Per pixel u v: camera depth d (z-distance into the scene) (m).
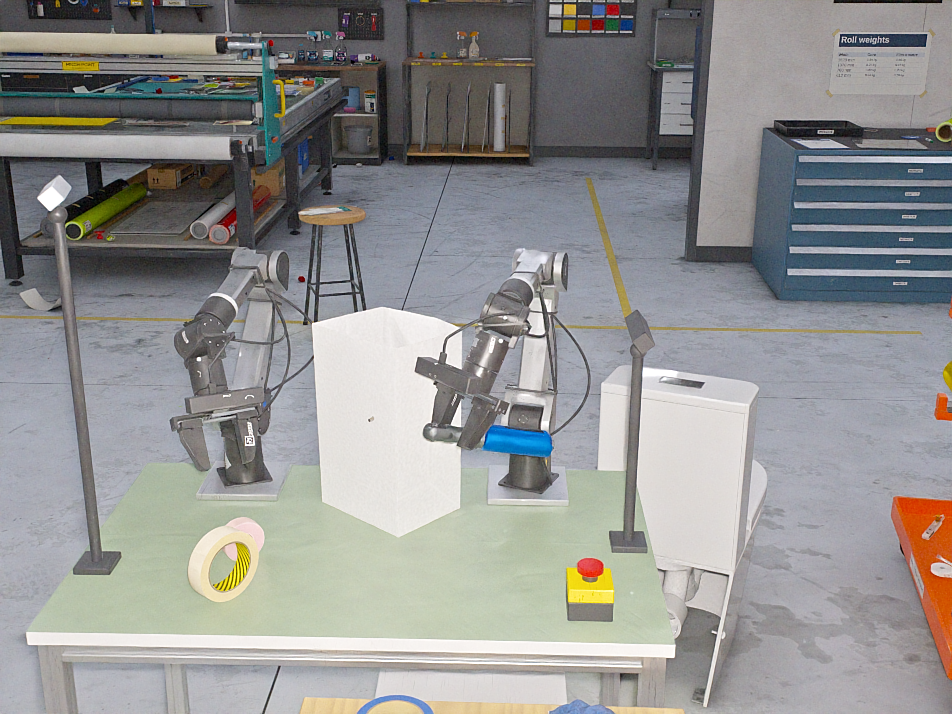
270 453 4.457
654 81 10.682
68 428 4.684
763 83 6.944
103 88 8.166
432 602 1.785
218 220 6.985
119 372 5.312
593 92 10.909
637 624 1.730
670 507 2.839
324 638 1.694
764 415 4.856
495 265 7.191
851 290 6.467
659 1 10.618
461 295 6.550
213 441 4.565
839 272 6.404
